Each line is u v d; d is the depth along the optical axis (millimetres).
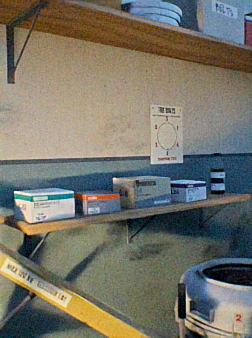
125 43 1535
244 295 1262
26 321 1353
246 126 2170
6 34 1291
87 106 1502
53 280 992
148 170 1707
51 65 1402
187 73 1859
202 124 1932
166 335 1790
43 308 1394
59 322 1436
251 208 2211
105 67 1554
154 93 1724
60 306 990
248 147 2185
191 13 1571
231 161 2087
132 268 1656
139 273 1681
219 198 1644
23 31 1333
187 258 1875
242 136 2147
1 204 1292
